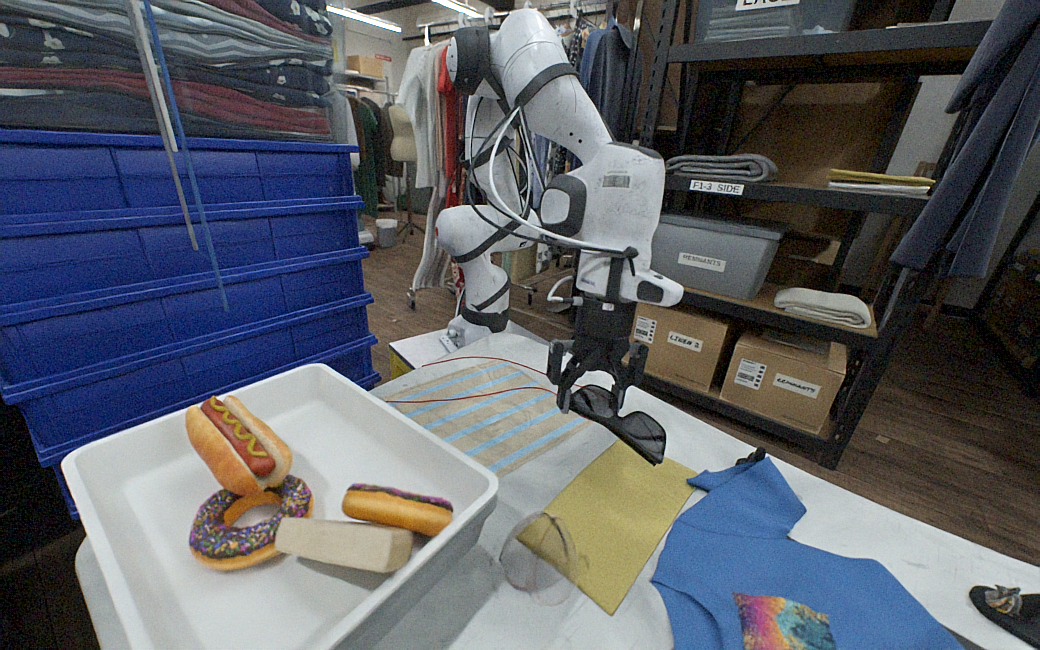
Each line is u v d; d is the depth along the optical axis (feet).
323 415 1.893
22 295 1.896
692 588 1.362
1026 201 10.354
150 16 1.498
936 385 7.881
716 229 5.604
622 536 1.554
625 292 1.553
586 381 2.590
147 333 2.310
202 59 2.240
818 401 5.436
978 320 10.770
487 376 2.565
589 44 5.495
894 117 5.374
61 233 1.936
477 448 1.954
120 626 1.179
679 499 1.741
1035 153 10.043
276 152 2.555
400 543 1.049
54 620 3.287
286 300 2.867
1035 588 1.470
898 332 4.626
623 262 1.520
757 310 5.451
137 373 2.328
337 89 18.511
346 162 2.915
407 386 2.411
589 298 1.652
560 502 1.682
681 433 2.164
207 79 2.268
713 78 6.257
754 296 5.813
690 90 7.010
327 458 1.645
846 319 5.047
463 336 3.359
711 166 5.526
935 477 5.490
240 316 2.672
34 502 3.722
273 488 1.381
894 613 1.318
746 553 1.501
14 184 1.783
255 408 1.773
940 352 9.357
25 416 2.057
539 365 2.742
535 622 1.259
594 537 1.542
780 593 1.337
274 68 2.509
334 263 3.046
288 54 2.534
